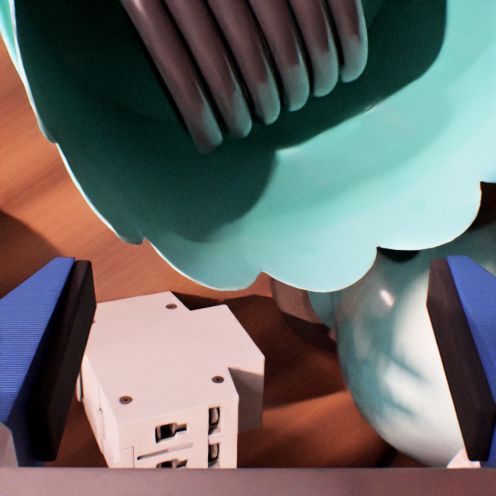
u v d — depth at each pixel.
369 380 0.336
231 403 0.339
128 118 0.349
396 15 0.367
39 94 0.245
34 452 0.087
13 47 0.281
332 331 0.429
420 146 0.322
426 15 0.352
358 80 0.368
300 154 0.348
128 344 0.369
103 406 0.344
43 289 0.099
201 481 0.052
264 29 0.253
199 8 0.243
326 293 0.405
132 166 0.306
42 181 0.363
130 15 0.243
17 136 0.351
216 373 0.352
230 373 0.358
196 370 0.354
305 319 0.421
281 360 0.450
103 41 0.344
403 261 0.335
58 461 0.430
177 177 0.322
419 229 0.292
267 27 0.252
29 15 0.327
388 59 0.362
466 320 0.095
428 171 0.310
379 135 0.339
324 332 0.428
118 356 0.361
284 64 0.262
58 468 0.054
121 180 0.285
